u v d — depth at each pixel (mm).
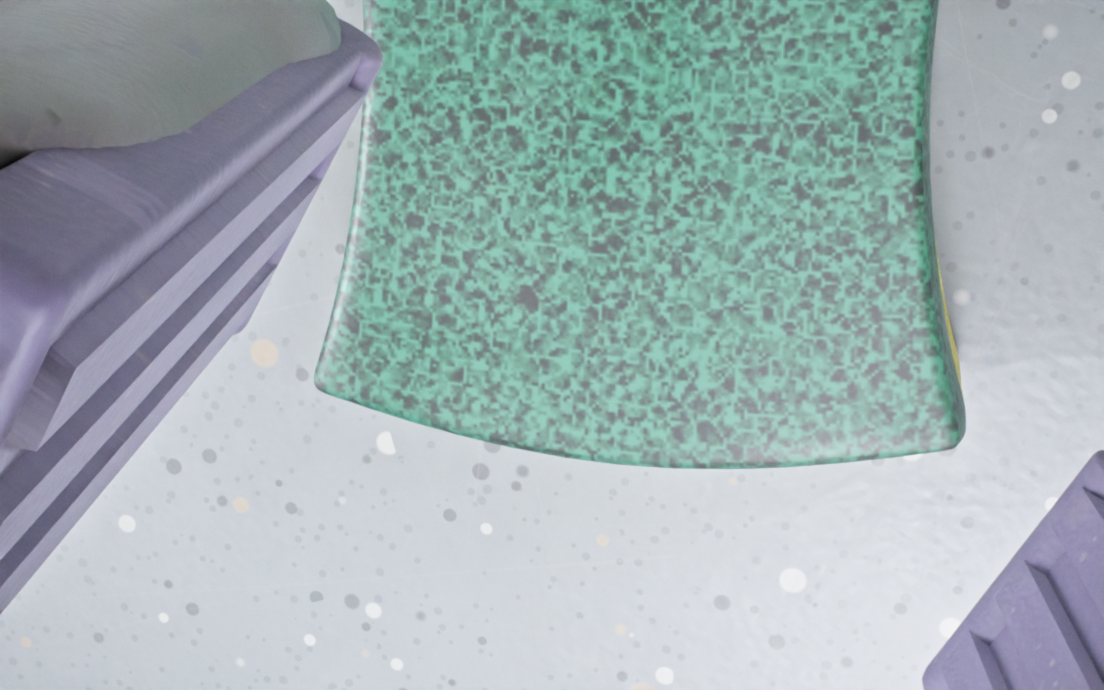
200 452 202
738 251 150
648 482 188
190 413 201
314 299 192
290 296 193
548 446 160
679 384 155
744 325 152
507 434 161
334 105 59
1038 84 165
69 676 217
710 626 191
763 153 147
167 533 206
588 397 158
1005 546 179
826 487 183
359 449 196
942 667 72
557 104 150
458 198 155
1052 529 69
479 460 193
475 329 159
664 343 154
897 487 181
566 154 152
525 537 194
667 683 195
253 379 197
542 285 156
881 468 181
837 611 187
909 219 145
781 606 188
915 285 147
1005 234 170
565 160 152
